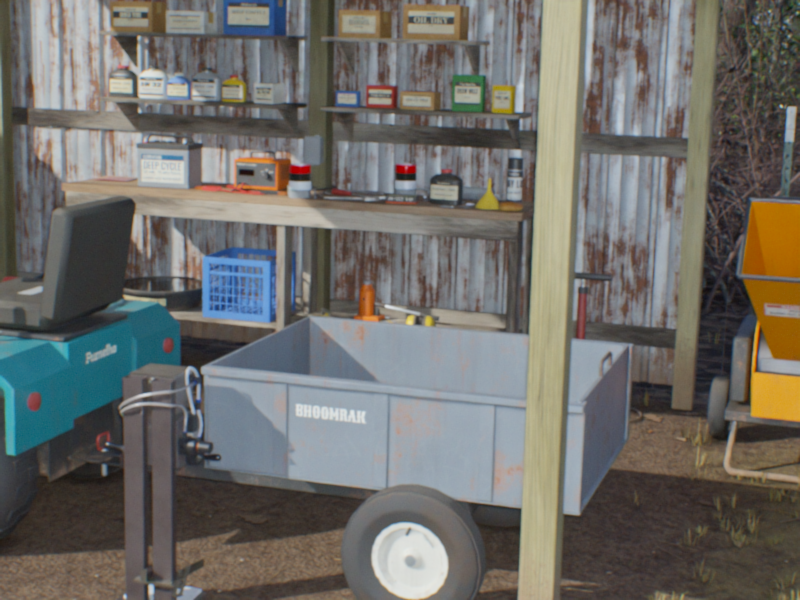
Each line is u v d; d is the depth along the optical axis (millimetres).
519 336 4483
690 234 6051
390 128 6497
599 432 3971
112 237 4540
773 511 4884
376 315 6458
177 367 3906
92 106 6998
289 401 3927
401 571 3827
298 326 4620
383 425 3841
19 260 7288
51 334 4389
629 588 4165
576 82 3234
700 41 5901
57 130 7085
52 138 7103
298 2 6557
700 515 4825
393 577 3838
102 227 4461
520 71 6277
